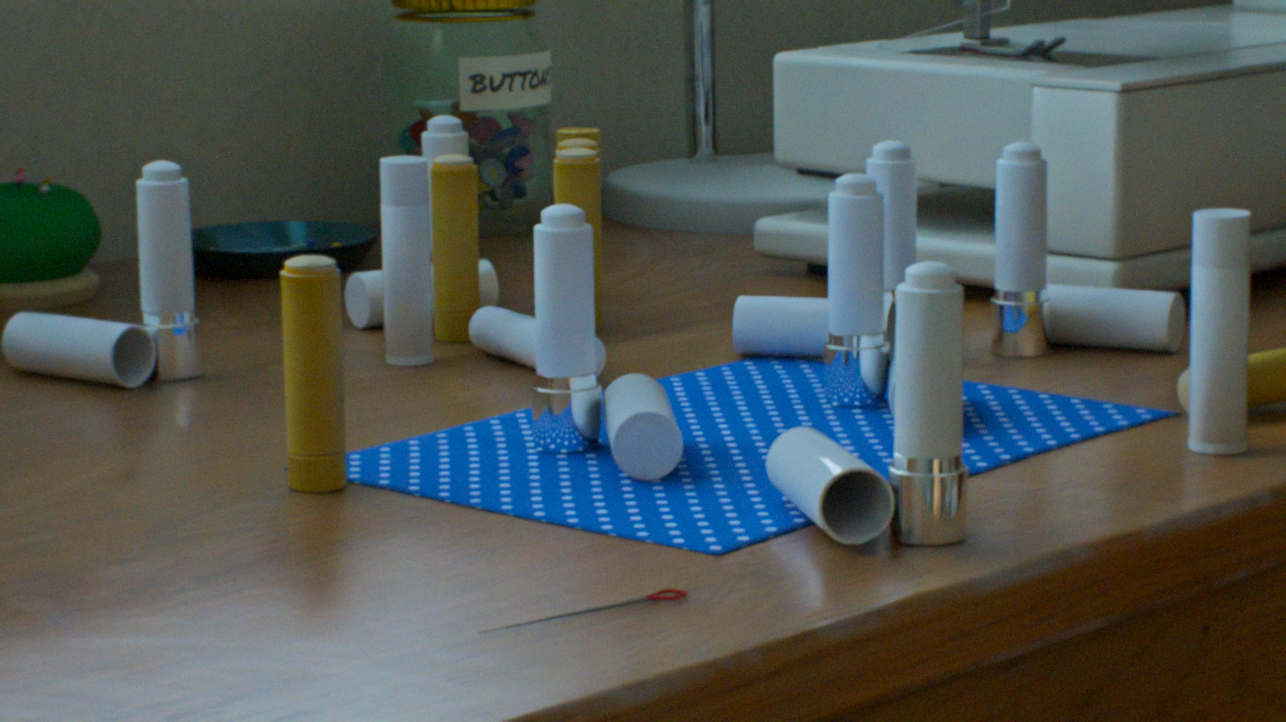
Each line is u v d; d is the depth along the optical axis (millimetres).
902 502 780
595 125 1480
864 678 718
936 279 770
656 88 1507
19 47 1241
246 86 1326
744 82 1552
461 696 657
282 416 950
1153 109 1090
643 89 1501
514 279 1203
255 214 1338
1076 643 804
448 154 1122
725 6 1536
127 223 1289
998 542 782
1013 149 1019
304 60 1347
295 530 805
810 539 788
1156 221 1100
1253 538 831
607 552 778
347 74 1366
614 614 720
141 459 892
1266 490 837
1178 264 1111
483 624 713
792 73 1199
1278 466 863
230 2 1314
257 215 1339
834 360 948
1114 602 787
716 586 744
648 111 1505
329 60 1357
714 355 1039
